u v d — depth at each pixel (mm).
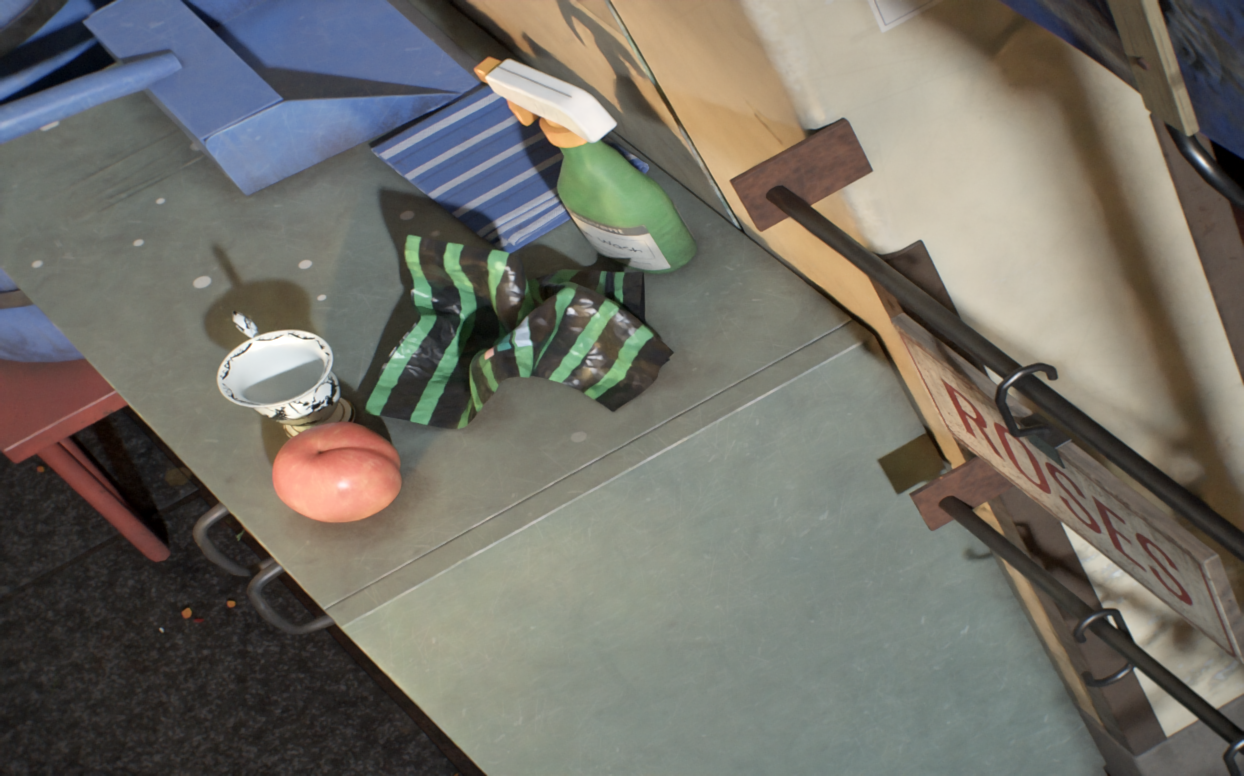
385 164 2381
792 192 1865
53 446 3047
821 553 2316
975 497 2218
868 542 2336
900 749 2597
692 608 2286
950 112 1893
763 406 2143
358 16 2497
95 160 2470
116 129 2488
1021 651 2574
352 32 2487
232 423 2245
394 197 2355
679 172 2281
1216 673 2621
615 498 2138
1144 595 2460
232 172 2370
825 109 1834
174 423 2260
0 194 2472
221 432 2242
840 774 2579
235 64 2378
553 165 2326
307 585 2128
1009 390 2150
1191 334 2210
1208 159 1092
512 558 2132
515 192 2317
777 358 2153
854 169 1877
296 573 2137
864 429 2223
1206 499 2395
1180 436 2307
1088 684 2158
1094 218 2048
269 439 2225
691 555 2235
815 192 1875
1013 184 1977
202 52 2397
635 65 2110
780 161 1838
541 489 2131
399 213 2342
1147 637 2514
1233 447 2356
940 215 1964
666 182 2292
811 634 2394
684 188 2283
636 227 2173
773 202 1851
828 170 1866
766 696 2430
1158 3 975
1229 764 2014
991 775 2711
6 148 2507
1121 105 1971
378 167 2381
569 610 2211
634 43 2074
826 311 2170
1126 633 2129
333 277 2316
